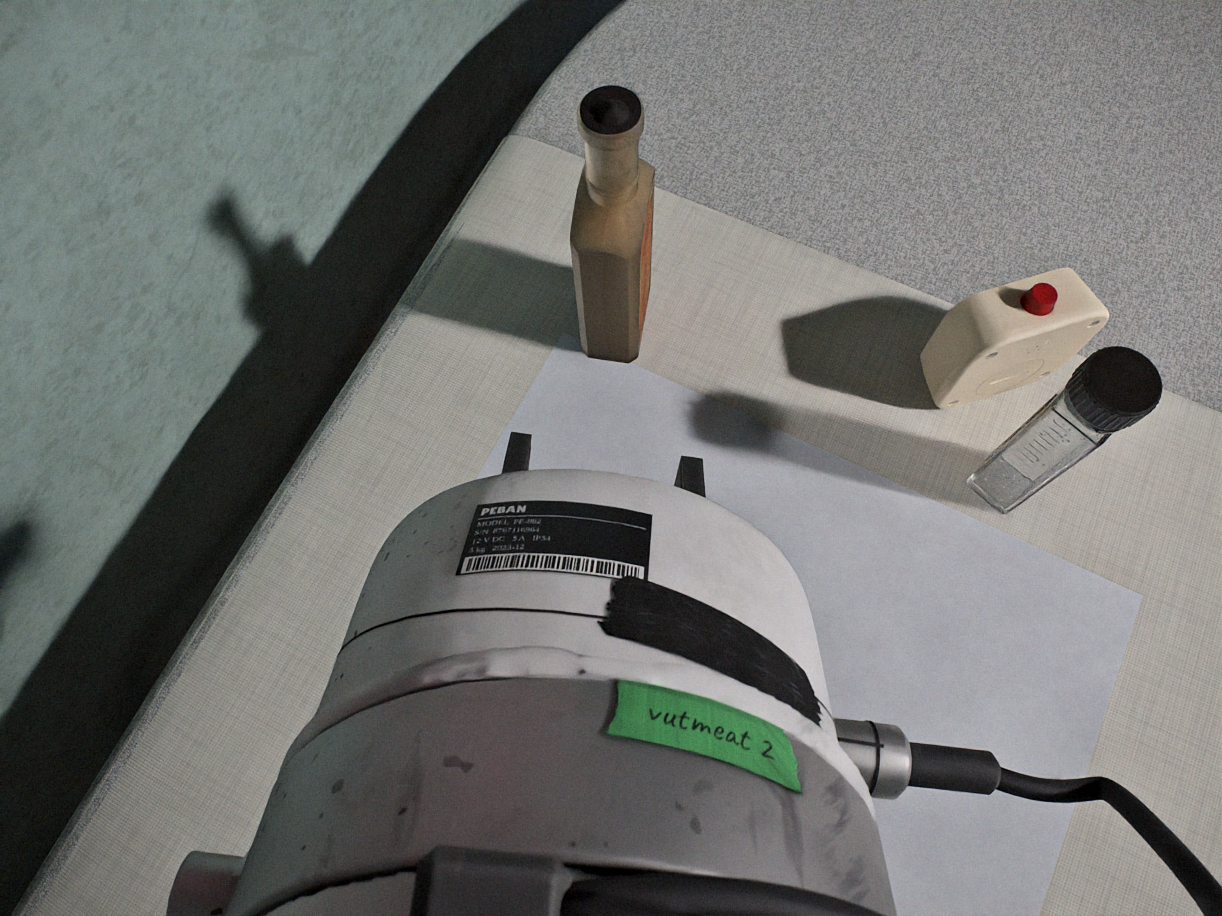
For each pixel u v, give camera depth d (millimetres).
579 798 78
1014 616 312
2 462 321
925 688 304
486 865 67
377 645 116
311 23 375
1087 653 307
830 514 327
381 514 332
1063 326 291
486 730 84
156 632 462
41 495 346
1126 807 124
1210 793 289
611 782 79
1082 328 299
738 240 369
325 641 316
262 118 373
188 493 437
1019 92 393
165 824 296
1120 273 360
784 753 89
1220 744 294
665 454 337
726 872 75
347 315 508
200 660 315
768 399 344
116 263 332
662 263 366
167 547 440
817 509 328
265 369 454
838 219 372
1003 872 284
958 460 333
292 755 101
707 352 351
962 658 308
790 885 78
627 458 337
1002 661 307
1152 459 331
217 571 493
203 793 299
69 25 272
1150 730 297
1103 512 324
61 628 390
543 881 67
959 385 315
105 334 342
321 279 467
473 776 80
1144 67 396
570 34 627
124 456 382
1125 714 299
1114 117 387
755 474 333
